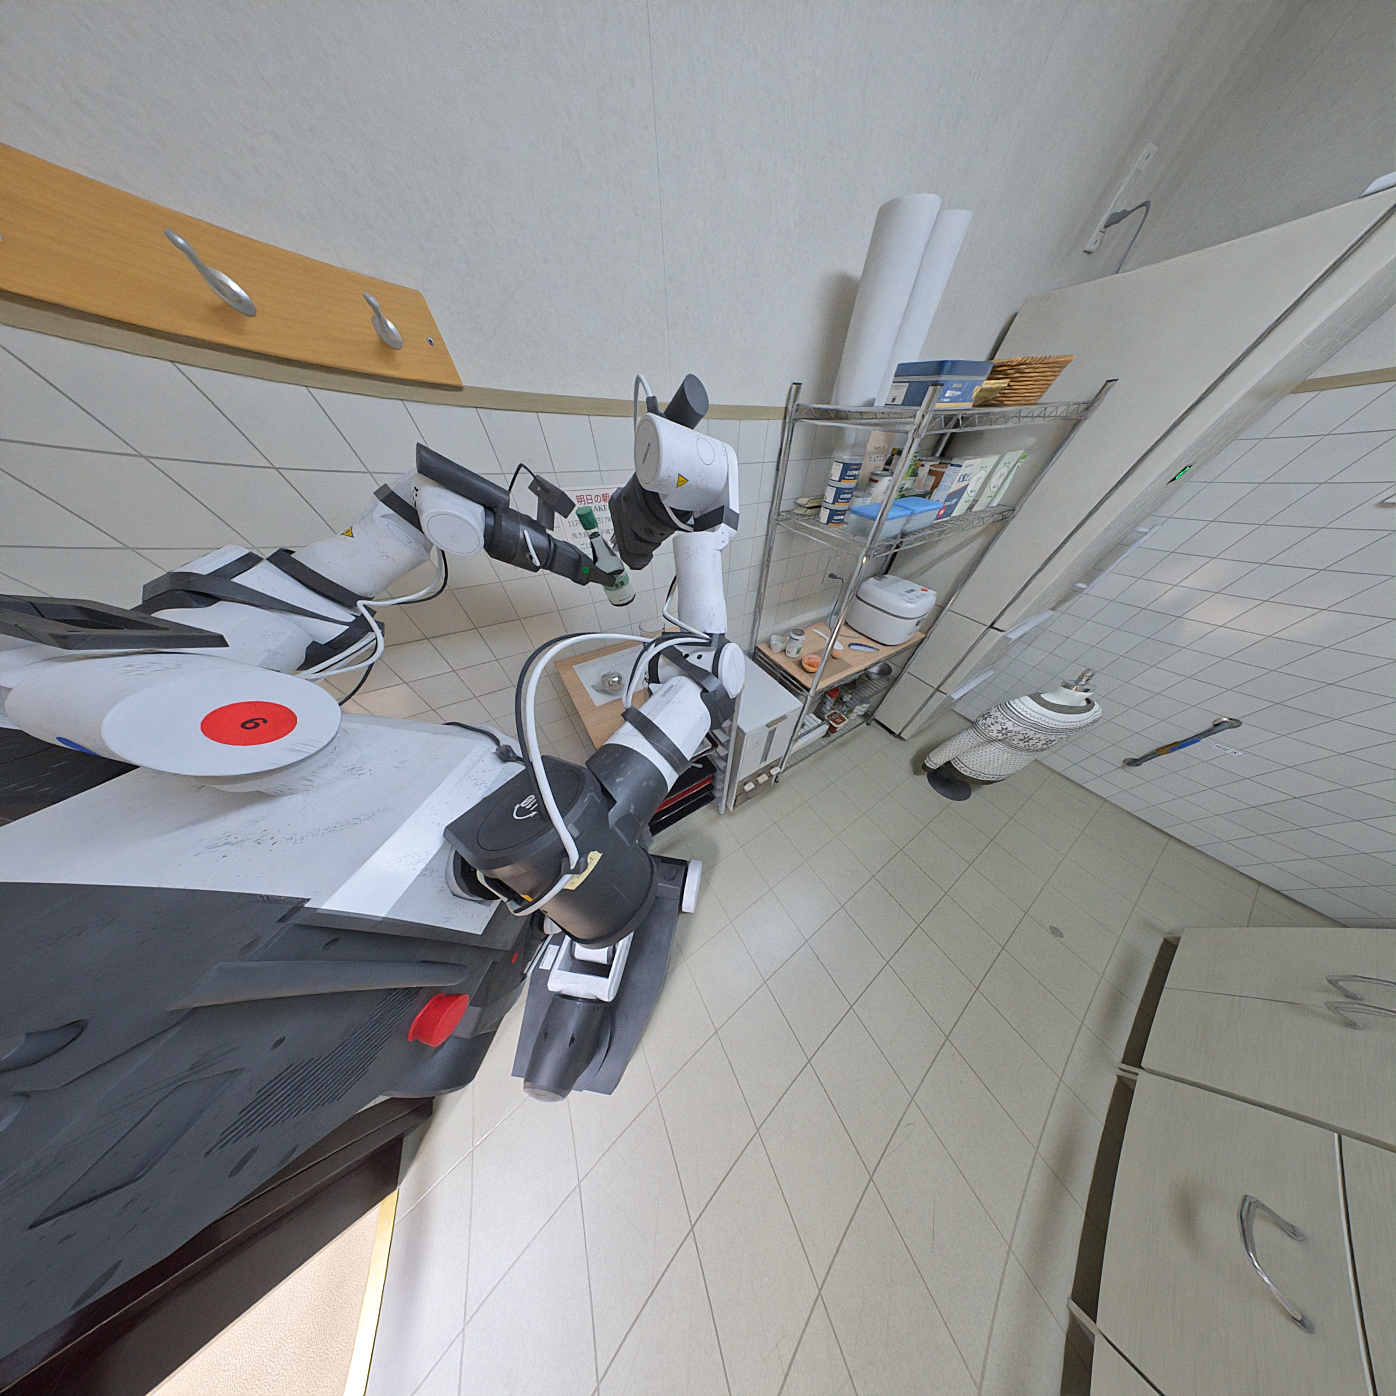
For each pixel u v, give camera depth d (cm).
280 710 19.9
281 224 42.3
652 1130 92.9
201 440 46.9
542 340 55.2
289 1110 21.4
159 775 25.3
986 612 135.3
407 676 75.4
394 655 71.4
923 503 89.0
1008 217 88.7
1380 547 111.5
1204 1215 79.6
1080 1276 86.6
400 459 54.9
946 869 145.8
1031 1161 95.0
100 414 44.0
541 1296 80.1
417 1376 76.7
